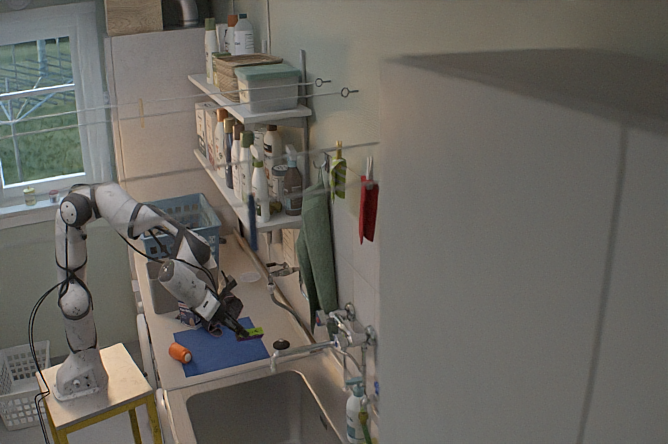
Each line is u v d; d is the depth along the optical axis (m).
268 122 2.006
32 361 3.576
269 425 2.106
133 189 2.959
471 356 0.623
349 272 1.877
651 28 0.726
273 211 2.096
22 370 3.501
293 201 2.063
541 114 0.472
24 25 3.130
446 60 0.687
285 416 2.124
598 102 0.449
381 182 0.772
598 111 0.427
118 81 2.781
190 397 1.949
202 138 2.828
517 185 0.515
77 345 2.035
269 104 1.983
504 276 0.550
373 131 1.576
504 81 0.542
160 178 3.000
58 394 2.049
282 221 2.040
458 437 0.670
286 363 2.119
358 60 1.600
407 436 0.802
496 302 0.568
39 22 3.161
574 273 0.460
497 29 1.035
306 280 1.998
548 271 0.490
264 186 1.994
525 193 0.506
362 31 1.551
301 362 2.123
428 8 1.236
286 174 2.052
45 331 3.566
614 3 0.778
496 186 0.544
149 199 3.007
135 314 3.783
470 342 0.621
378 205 1.611
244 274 2.647
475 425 0.631
